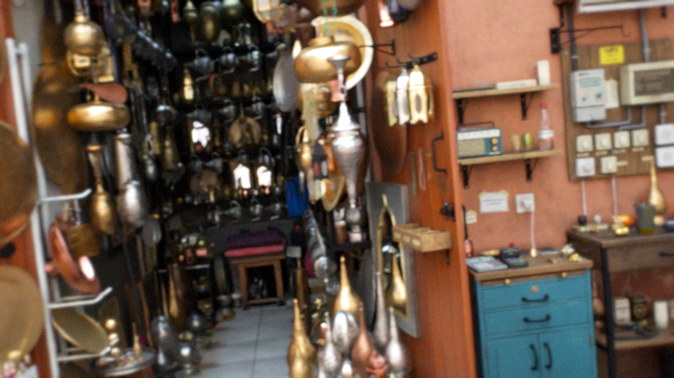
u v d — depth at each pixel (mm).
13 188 2600
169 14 5727
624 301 2919
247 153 5875
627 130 2946
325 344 2590
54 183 3097
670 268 3031
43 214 2901
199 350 4418
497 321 2603
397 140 2501
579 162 2912
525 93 2873
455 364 2277
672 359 2860
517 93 2884
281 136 5264
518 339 2617
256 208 5618
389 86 2344
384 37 2600
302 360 2595
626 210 2992
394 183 2688
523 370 2625
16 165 2622
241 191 5752
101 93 3087
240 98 5567
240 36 5691
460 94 2716
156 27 5723
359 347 2559
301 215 5543
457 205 2121
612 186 2977
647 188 2992
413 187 2428
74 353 3078
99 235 3574
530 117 2921
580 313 2631
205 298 5394
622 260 2641
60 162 3051
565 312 2625
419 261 2508
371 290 3032
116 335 3125
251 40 5617
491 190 2930
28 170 2688
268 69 5836
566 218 2970
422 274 2492
